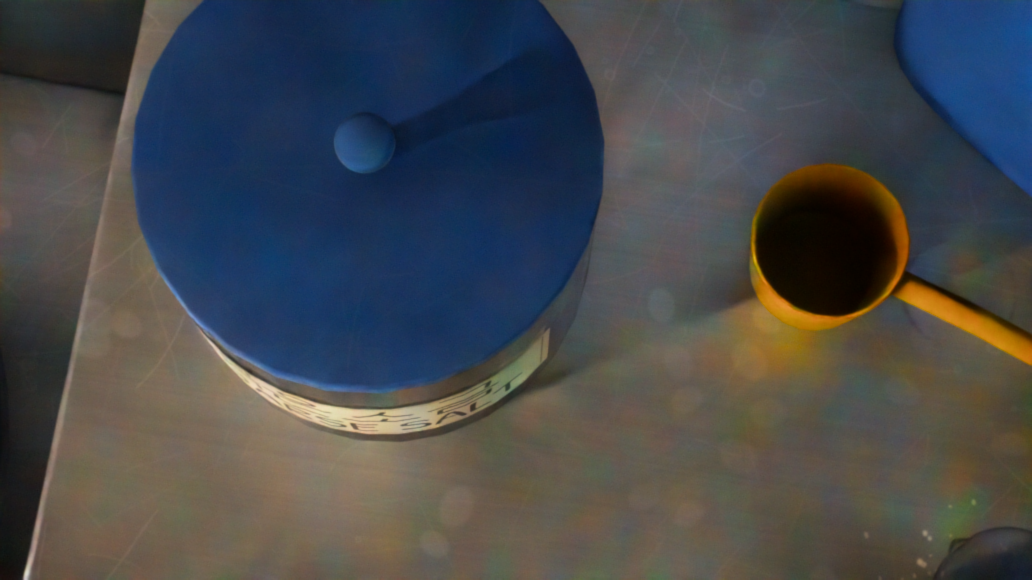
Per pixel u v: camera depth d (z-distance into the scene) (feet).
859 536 3.060
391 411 2.774
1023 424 3.098
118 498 3.063
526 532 3.057
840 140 3.193
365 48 2.684
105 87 4.920
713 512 3.066
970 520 3.066
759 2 3.241
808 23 3.234
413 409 2.787
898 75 3.217
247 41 2.688
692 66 3.217
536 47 2.691
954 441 3.092
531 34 2.695
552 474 3.076
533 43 2.692
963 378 3.113
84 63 4.753
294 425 3.089
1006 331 2.921
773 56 3.222
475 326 2.610
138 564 3.042
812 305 3.127
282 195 2.640
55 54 4.719
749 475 3.078
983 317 2.925
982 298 3.140
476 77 2.678
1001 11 2.475
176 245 2.630
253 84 2.673
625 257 3.149
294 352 2.601
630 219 3.162
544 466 3.078
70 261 4.486
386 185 2.643
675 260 3.149
